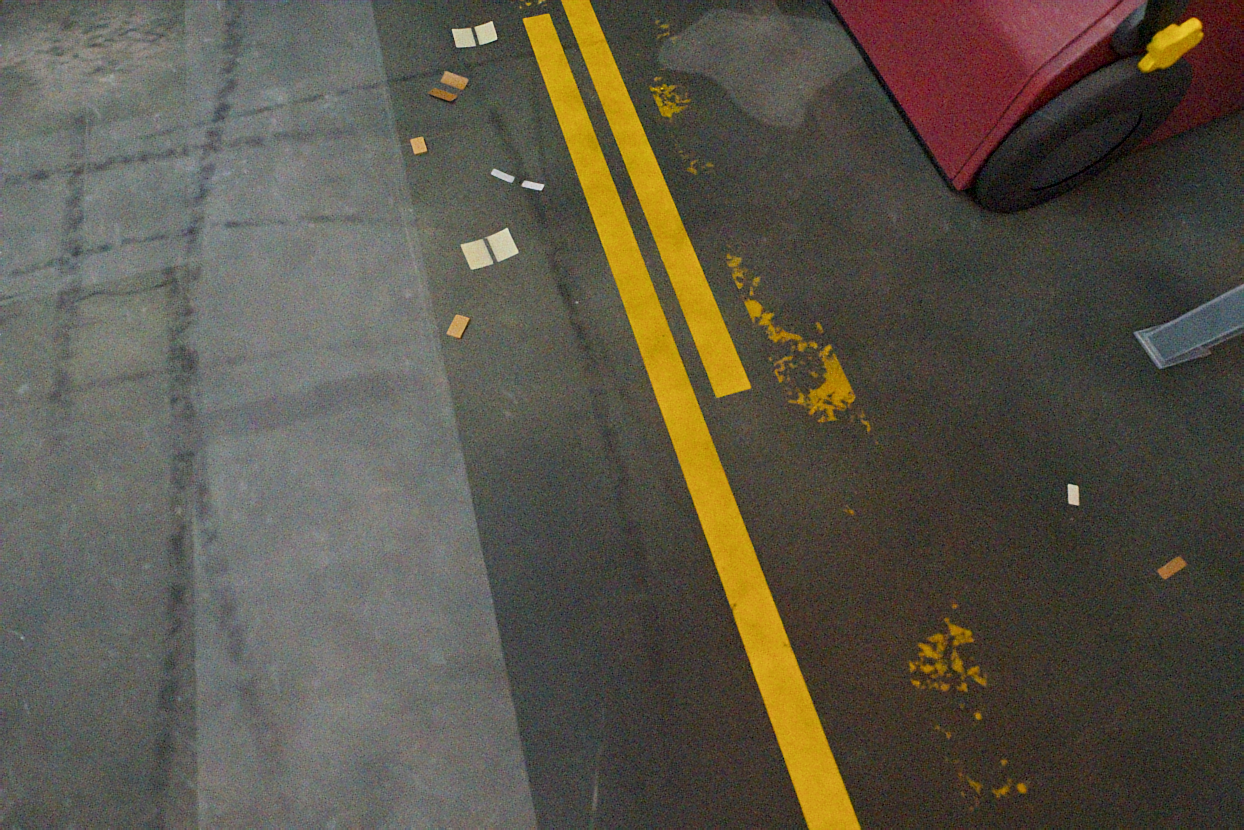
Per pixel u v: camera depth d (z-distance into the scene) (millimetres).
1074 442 667
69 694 575
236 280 759
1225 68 678
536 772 547
